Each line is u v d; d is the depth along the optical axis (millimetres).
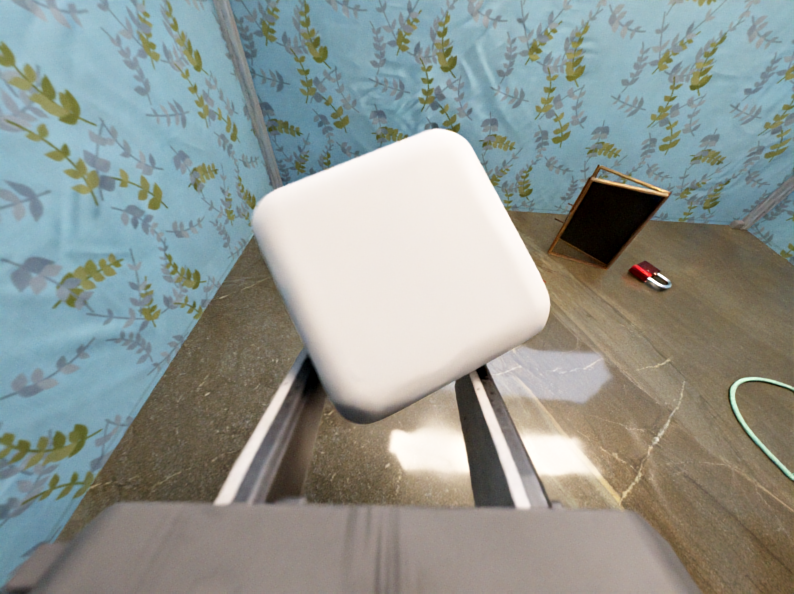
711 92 549
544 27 488
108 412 335
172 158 404
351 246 81
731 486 353
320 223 81
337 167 88
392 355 79
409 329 80
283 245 80
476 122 603
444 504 326
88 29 291
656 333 508
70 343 292
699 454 376
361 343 78
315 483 333
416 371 79
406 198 85
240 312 491
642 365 463
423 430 378
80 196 293
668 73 529
